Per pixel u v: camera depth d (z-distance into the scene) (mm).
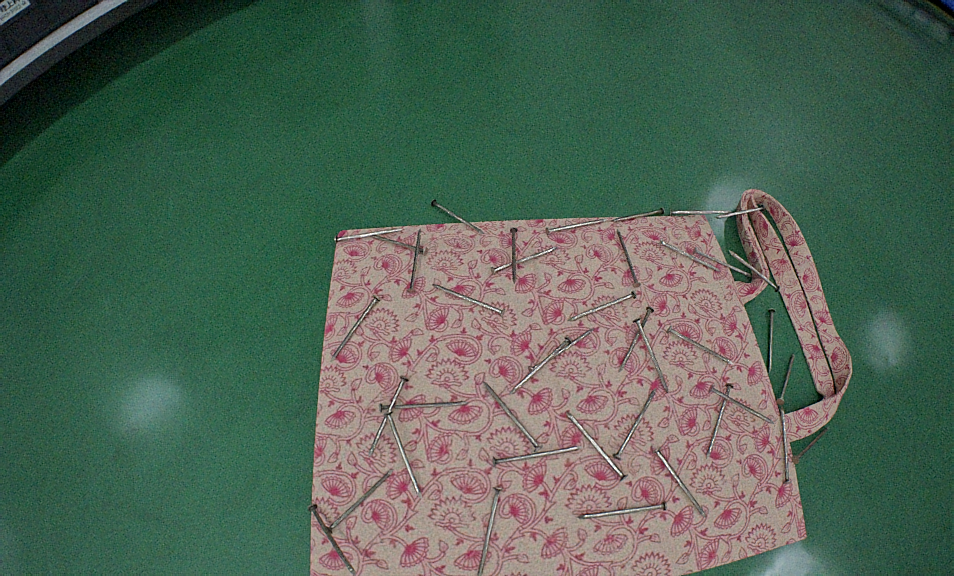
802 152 563
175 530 299
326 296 428
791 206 498
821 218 488
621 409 353
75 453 325
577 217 480
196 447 341
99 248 469
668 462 327
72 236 484
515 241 444
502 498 317
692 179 517
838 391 350
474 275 427
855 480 307
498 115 580
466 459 334
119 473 320
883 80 767
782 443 326
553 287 419
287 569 291
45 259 462
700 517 300
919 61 924
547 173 518
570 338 390
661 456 324
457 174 517
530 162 528
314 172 525
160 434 345
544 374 375
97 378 372
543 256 439
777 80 683
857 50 852
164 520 302
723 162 538
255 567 289
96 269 451
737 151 553
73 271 450
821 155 563
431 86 622
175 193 516
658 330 393
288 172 527
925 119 689
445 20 753
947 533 254
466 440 343
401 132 562
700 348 378
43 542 268
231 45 751
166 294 430
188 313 417
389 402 360
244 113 606
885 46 928
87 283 439
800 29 864
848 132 609
